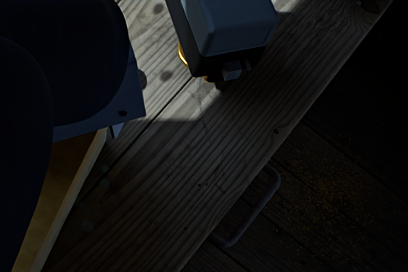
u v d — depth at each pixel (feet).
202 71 3.108
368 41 6.669
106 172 3.115
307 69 3.439
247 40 3.003
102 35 1.735
